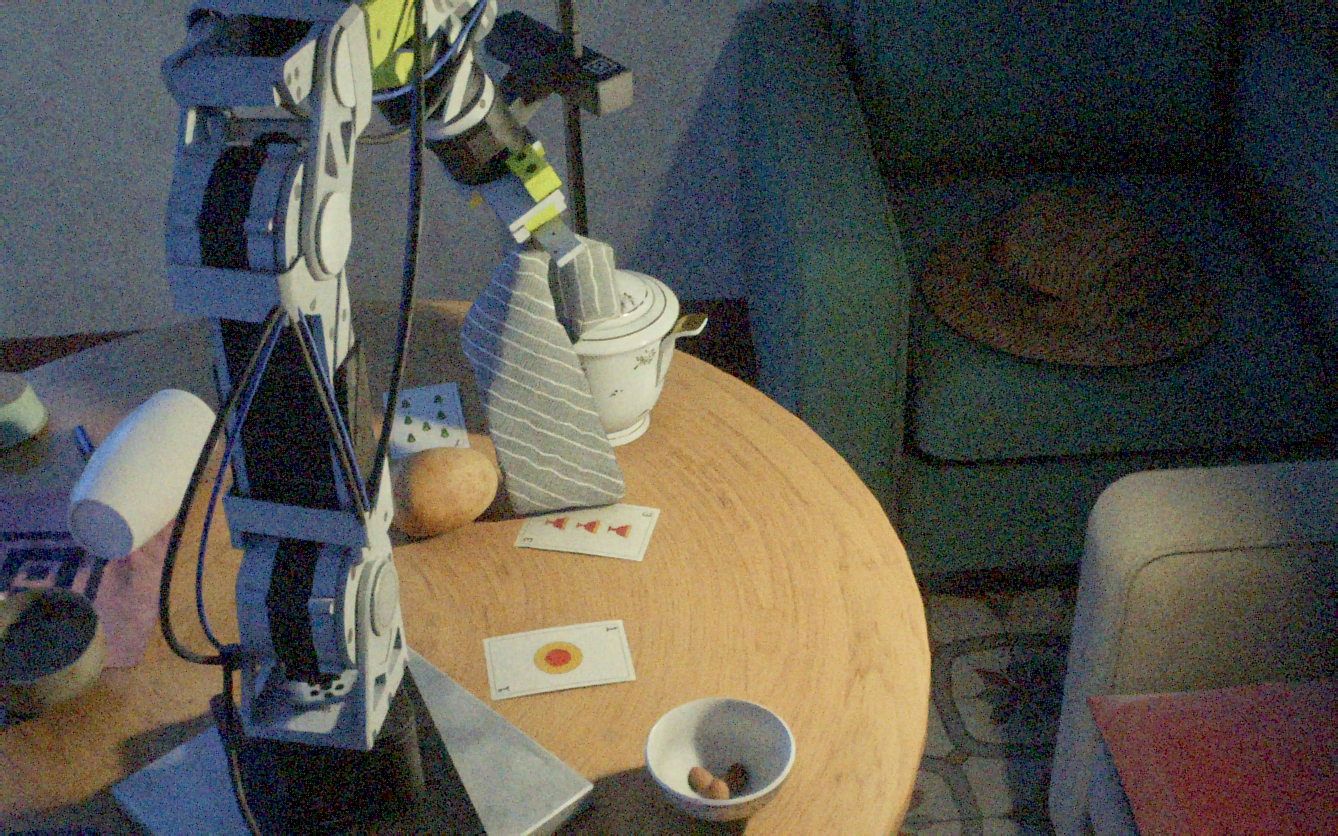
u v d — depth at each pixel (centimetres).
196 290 84.2
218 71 81.0
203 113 86.8
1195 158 238.3
